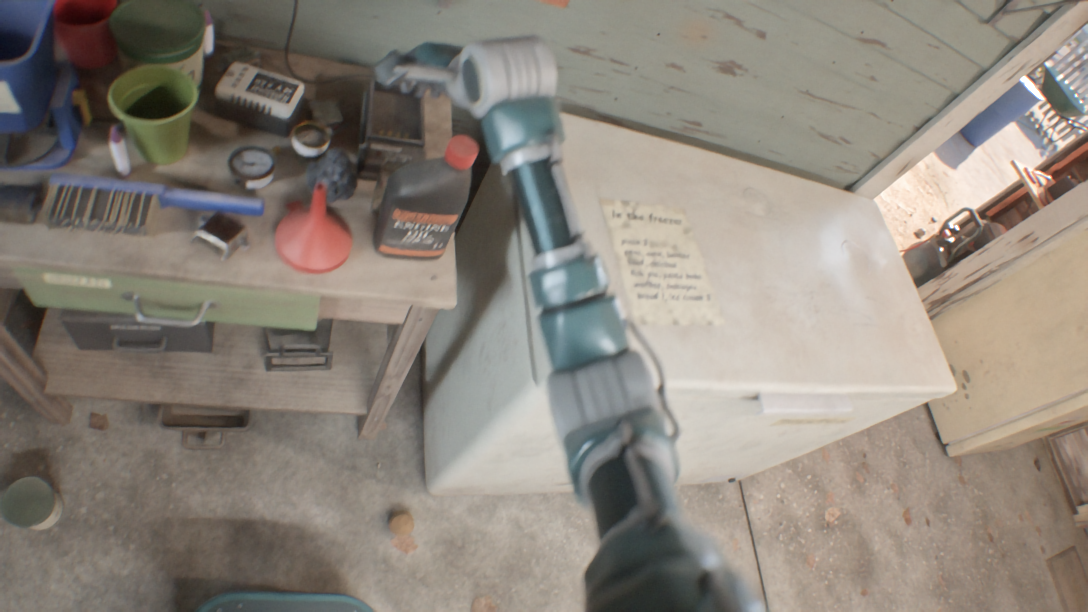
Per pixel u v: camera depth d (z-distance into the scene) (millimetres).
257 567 1229
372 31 990
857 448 2229
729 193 1197
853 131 1379
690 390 915
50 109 643
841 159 1473
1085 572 2523
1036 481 2700
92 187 677
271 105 828
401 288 842
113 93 677
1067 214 1931
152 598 1103
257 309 820
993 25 1086
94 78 788
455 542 1450
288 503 1329
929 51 1161
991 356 2266
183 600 1129
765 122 1328
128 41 705
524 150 499
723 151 1400
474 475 1283
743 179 1247
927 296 2477
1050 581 2363
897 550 2051
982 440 2257
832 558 1908
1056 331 2024
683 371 905
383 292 827
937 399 2480
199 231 723
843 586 1867
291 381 1294
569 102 1211
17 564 1013
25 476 1098
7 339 880
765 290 1089
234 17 911
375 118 943
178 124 716
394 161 829
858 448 2232
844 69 1189
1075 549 2563
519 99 502
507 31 1030
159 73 729
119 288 723
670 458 429
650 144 1166
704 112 1277
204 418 1333
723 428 1185
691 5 1020
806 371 1026
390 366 1090
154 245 714
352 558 1328
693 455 1383
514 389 925
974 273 2275
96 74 793
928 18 1077
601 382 489
